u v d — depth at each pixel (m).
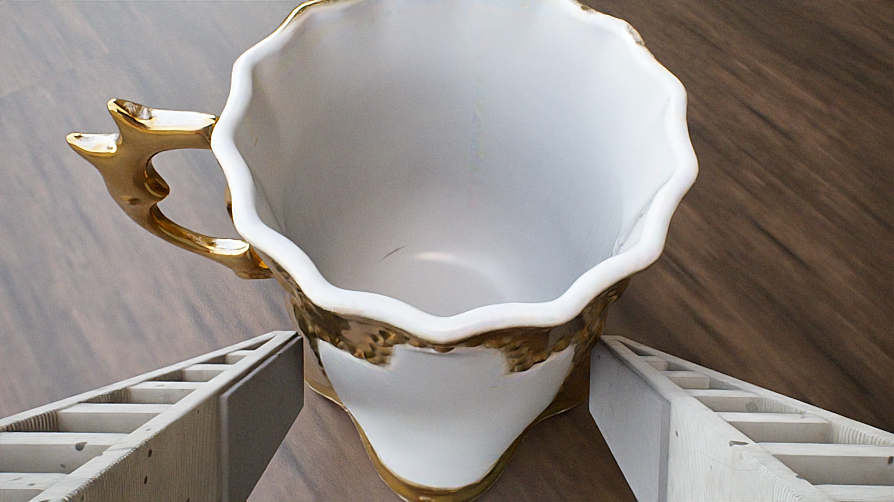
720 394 0.079
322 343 0.097
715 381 0.086
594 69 0.102
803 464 0.059
